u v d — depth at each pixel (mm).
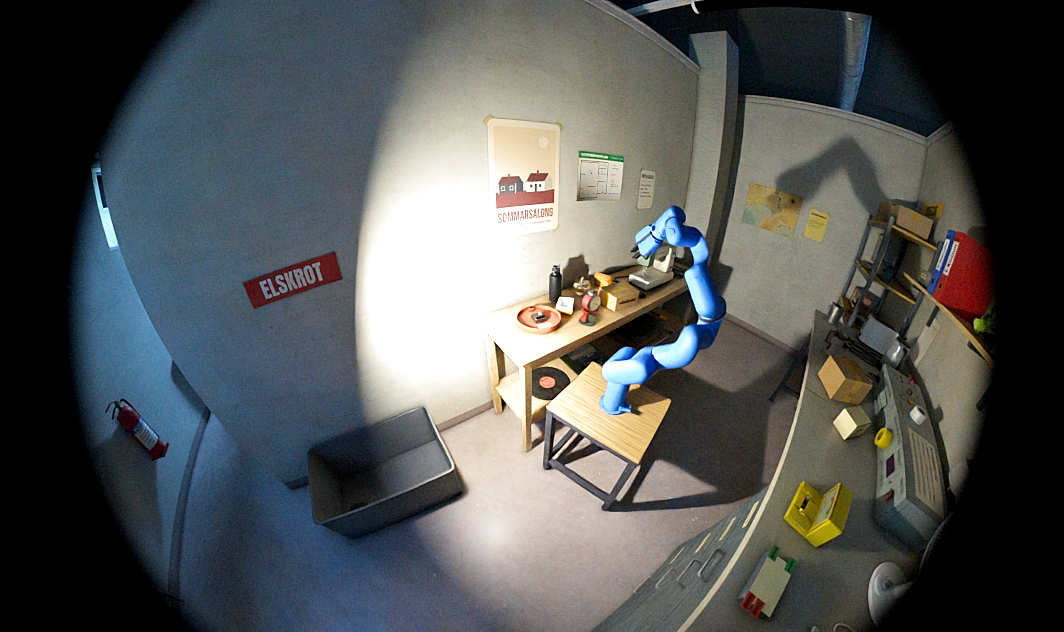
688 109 1676
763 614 210
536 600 823
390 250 1021
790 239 1958
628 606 654
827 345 975
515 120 1049
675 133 1712
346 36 506
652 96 1410
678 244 801
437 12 616
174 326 501
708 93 1569
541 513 1222
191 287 526
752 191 2144
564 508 1244
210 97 316
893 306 985
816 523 318
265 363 837
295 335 895
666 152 1747
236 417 790
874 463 386
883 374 590
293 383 954
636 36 1100
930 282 370
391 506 1007
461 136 963
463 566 954
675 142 1759
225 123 405
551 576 926
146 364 722
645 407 1114
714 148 1770
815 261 1784
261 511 912
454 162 1004
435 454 1515
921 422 293
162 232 375
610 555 998
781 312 2247
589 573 928
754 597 248
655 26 1848
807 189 1633
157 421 698
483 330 1509
